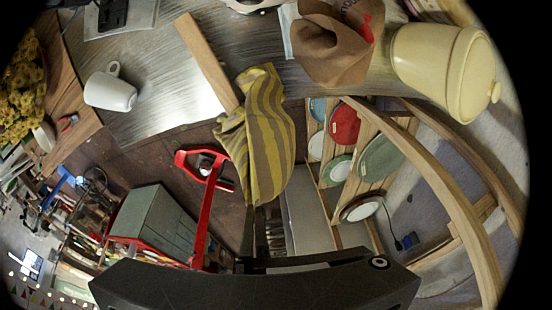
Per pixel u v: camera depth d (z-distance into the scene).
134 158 1.399
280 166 0.150
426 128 0.366
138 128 0.308
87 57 0.147
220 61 0.228
